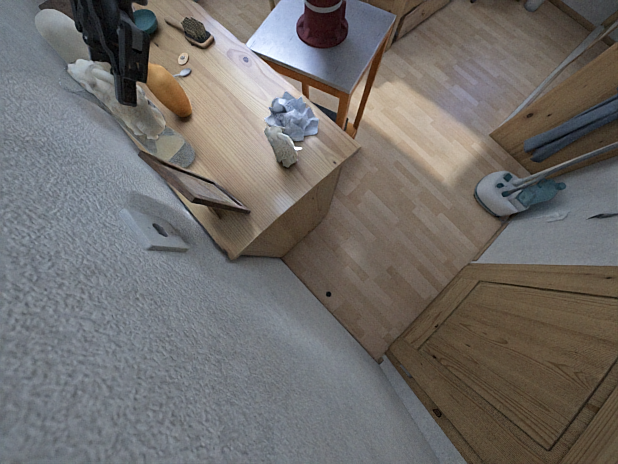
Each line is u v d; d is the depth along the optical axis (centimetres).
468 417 59.9
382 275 130.5
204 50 54.1
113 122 51.3
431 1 144.4
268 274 69.8
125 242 22.2
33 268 12.6
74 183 22.0
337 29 59.5
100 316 14.0
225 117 50.6
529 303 74.6
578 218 89.3
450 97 150.7
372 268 131.2
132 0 17.6
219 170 48.4
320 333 64.8
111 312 15.0
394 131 146.1
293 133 48.0
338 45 61.4
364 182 140.0
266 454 16.3
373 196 138.5
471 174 140.7
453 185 139.5
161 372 14.7
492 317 82.9
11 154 17.5
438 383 77.3
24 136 20.6
